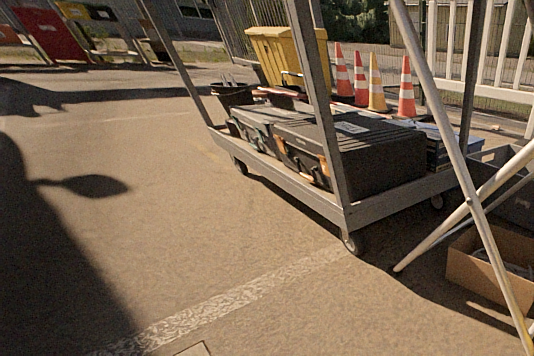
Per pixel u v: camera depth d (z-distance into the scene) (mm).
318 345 658
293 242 977
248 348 641
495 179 436
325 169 737
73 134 1743
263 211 1133
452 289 836
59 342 625
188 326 677
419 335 697
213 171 1420
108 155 1506
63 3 3991
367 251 960
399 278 860
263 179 1378
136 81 3441
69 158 1443
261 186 1315
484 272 752
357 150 702
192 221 1044
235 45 5274
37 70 3670
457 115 2939
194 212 1096
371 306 763
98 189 1198
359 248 876
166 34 1010
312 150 756
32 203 1078
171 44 1030
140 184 1258
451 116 2850
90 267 819
